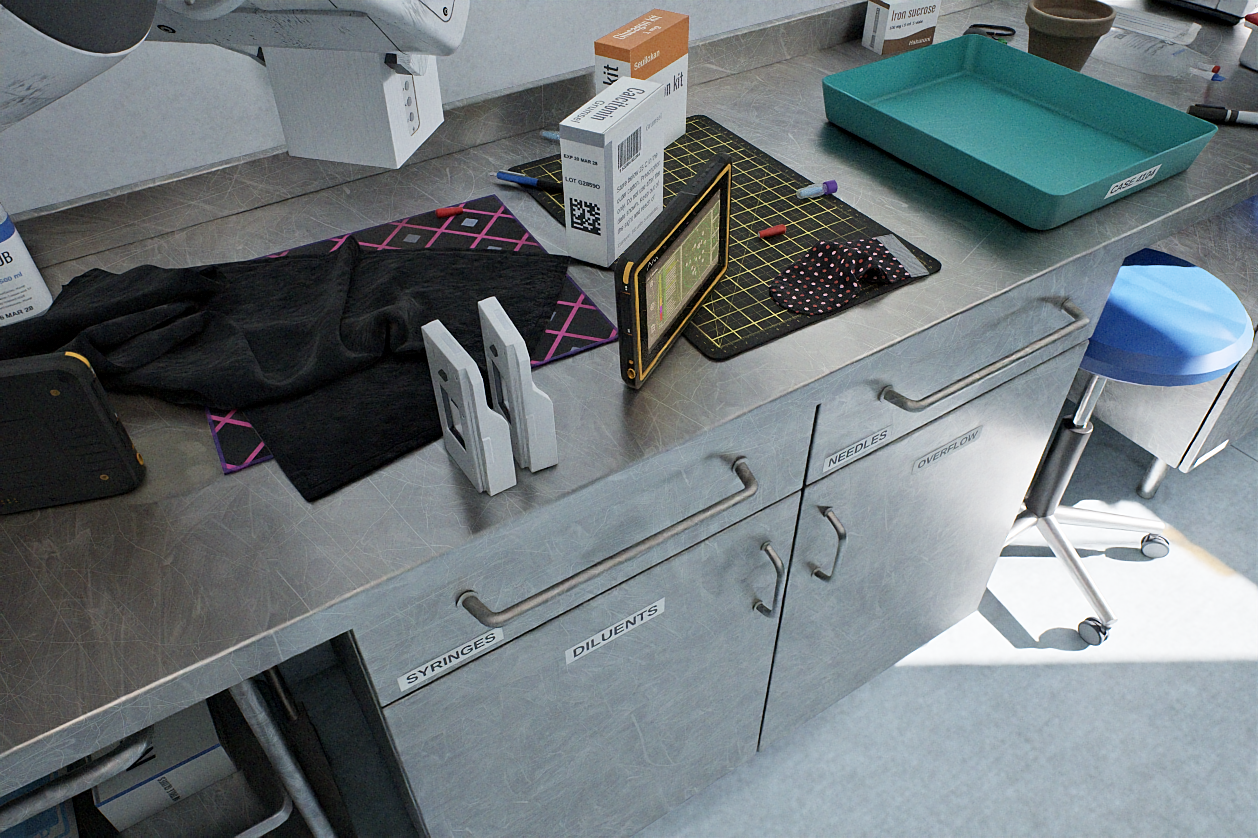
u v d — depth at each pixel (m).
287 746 0.881
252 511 0.713
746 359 0.845
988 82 1.297
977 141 1.162
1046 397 1.181
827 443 0.937
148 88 0.952
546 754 0.993
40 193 0.953
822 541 1.063
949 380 1.004
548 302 0.904
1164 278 1.424
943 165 1.069
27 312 0.882
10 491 0.697
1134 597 1.724
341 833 1.292
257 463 0.750
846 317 0.891
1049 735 1.519
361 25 0.406
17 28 0.229
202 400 0.790
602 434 0.772
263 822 0.906
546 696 0.921
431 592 0.727
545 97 1.191
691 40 1.282
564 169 0.904
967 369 1.013
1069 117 1.210
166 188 0.999
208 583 0.661
